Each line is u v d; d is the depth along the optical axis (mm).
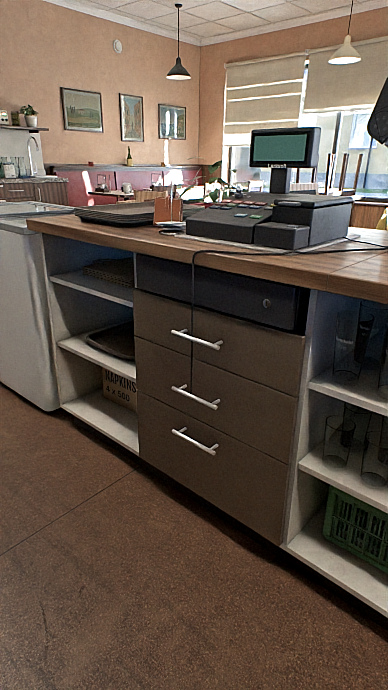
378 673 1078
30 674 1066
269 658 1101
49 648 1119
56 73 5560
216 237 1243
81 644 1127
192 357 1242
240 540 1427
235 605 1224
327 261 1015
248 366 1144
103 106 6147
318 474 1127
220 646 1125
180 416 1392
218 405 1261
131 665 1083
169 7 5591
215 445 1301
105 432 1777
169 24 6284
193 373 1295
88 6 5595
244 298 1082
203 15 5885
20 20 5118
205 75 7219
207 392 1277
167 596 1246
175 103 7068
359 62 5655
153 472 1711
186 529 1466
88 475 1709
